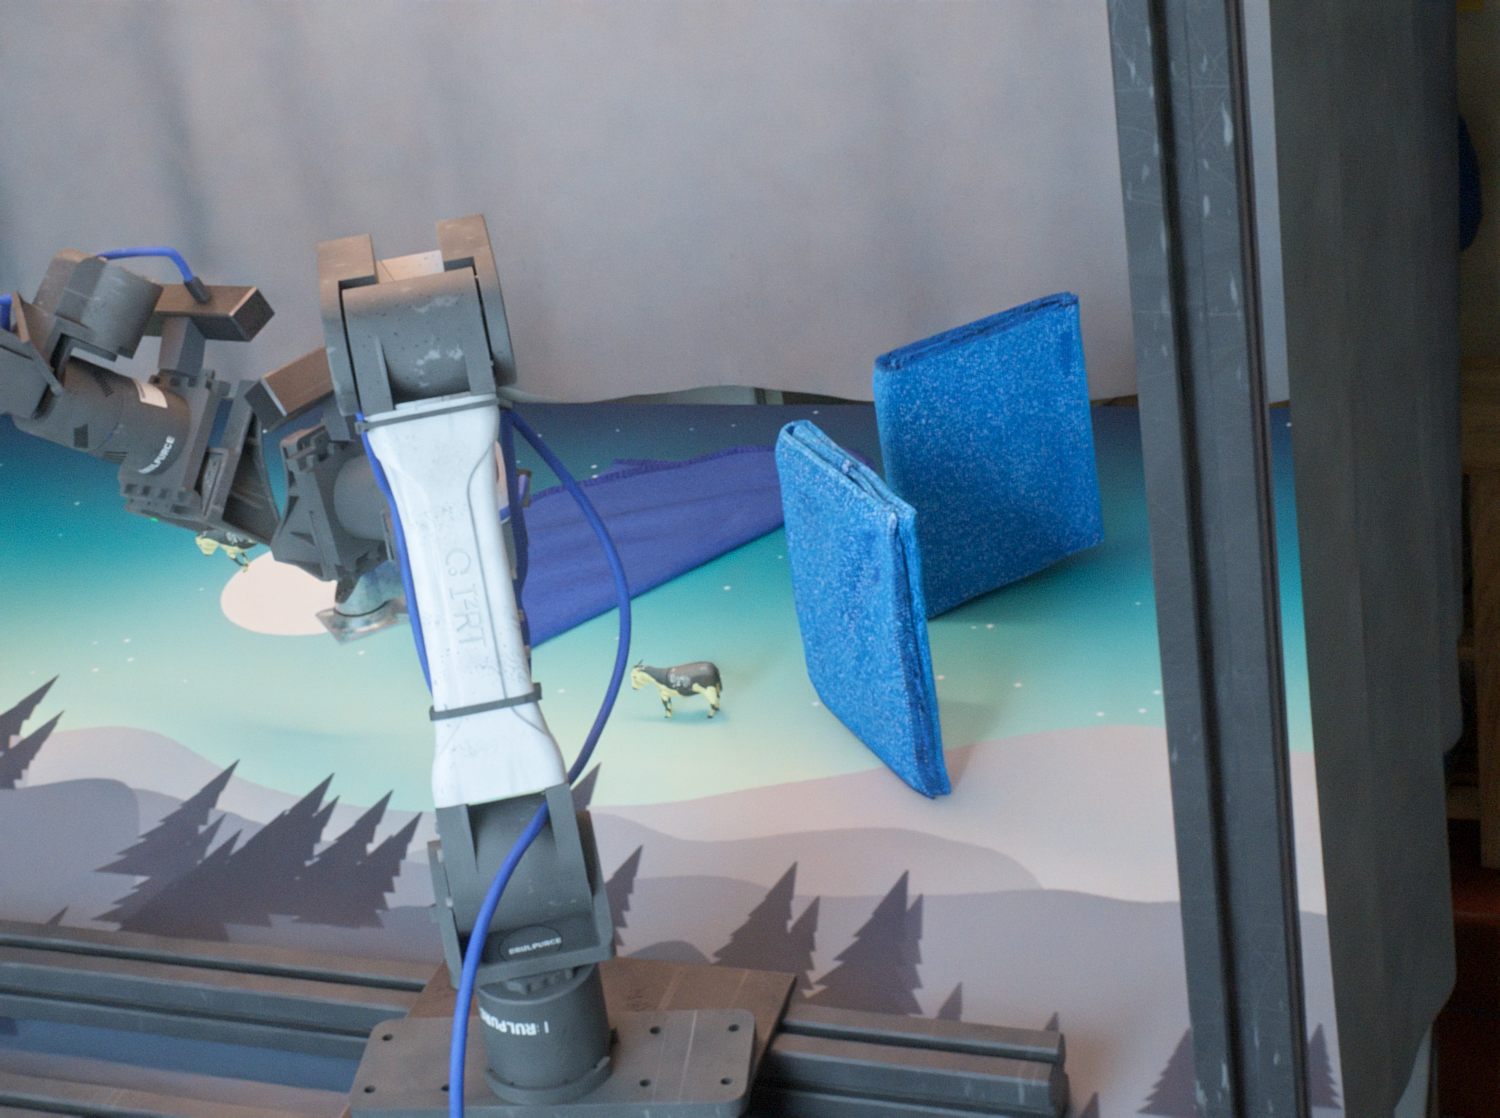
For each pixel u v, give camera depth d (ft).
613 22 6.602
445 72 6.865
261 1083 4.258
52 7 7.210
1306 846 4.441
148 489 5.261
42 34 7.249
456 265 3.976
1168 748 2.936
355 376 3.905
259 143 7.147
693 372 6.955
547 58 6.663
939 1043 3.891
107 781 5.349
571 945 3.816
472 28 6.726
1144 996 4.110
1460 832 8.407
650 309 6.892
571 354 6.959
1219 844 2.991
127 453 5.135
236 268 7.280
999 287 6.474
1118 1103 3.871
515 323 7.059
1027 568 5.534
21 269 7.576
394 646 5.746
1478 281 8.346
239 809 5.149
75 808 5.260
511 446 4.033
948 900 4.454
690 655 5.481
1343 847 2.956
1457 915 7.981
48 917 4.868
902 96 6.384
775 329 6.785
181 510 5.222
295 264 7.273
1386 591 3.659
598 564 5.912
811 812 4.800
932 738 4.728
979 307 6.545
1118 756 4.819
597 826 4.872
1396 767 3.734
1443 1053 7.369
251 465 5.300
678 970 4.131
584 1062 3.811
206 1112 3.997
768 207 6.636
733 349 6.901
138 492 5.258
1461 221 8.090
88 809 5.247
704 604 5.704
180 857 5.005
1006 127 6.265
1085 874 4.464
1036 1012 4.115
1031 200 6.307
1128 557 5.599
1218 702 2.918
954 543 5.432
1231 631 2.844
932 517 5.393
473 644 3.800
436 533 3.816
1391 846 3.700
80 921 4.836
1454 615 4.633
